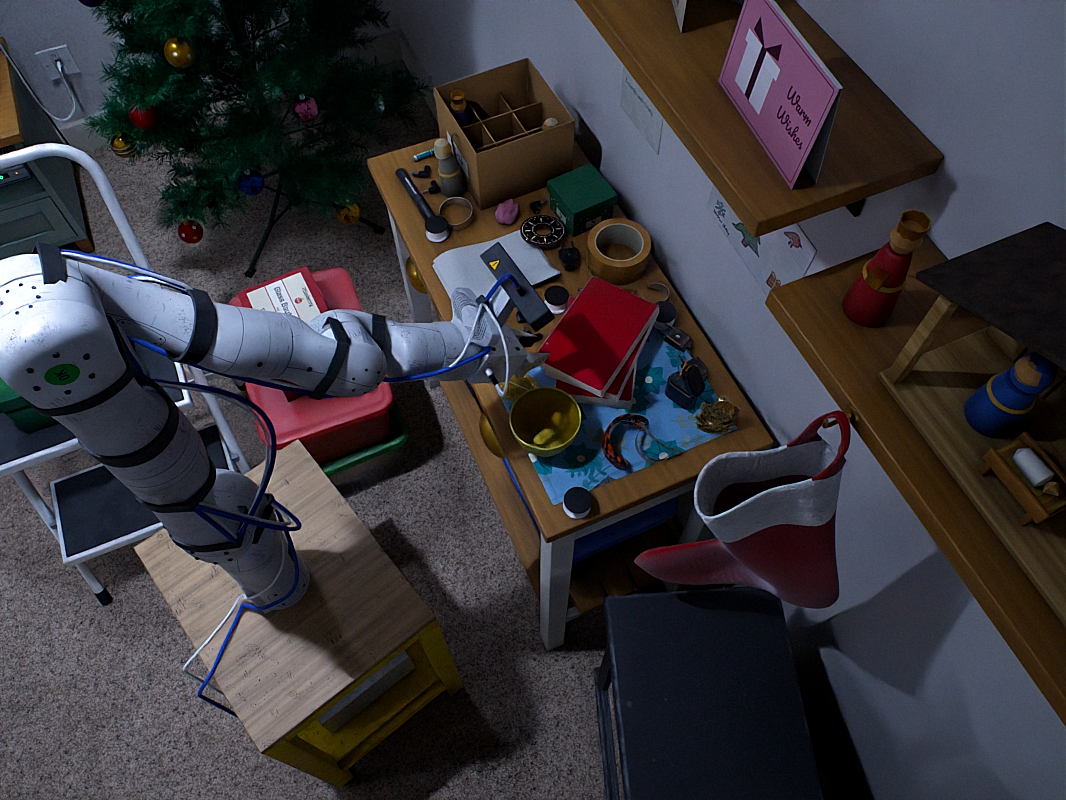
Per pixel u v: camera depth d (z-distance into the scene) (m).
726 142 0.756
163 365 1.620
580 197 1.377
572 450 1.214
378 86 1.958
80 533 1.695
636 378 1.275
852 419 0.716
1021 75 0.647
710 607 1.291
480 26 1.904
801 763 1.179
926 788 1.219
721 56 0.816
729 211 1.149
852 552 1.175
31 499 1.676
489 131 1.467
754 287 1.164
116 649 1.810
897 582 1.091
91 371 0.682
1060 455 0.678
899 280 0.703
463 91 1.445
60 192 2.194
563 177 1.399
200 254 2.362
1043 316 0.562
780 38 0.691
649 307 1.259
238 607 1.285
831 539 0.836
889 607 1.133
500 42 1.812
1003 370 0.719
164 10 1.617
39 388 0.665
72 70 2.357
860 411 0.708
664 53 0.818
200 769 1.690
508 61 1.808
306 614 1.279
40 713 1.743
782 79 0.702
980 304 0.582
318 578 1.308
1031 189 0.677
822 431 1.132
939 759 1.153
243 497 1.038
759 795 1.158
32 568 1.901
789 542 0.850
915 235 0.657
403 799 1.663
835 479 0.757
